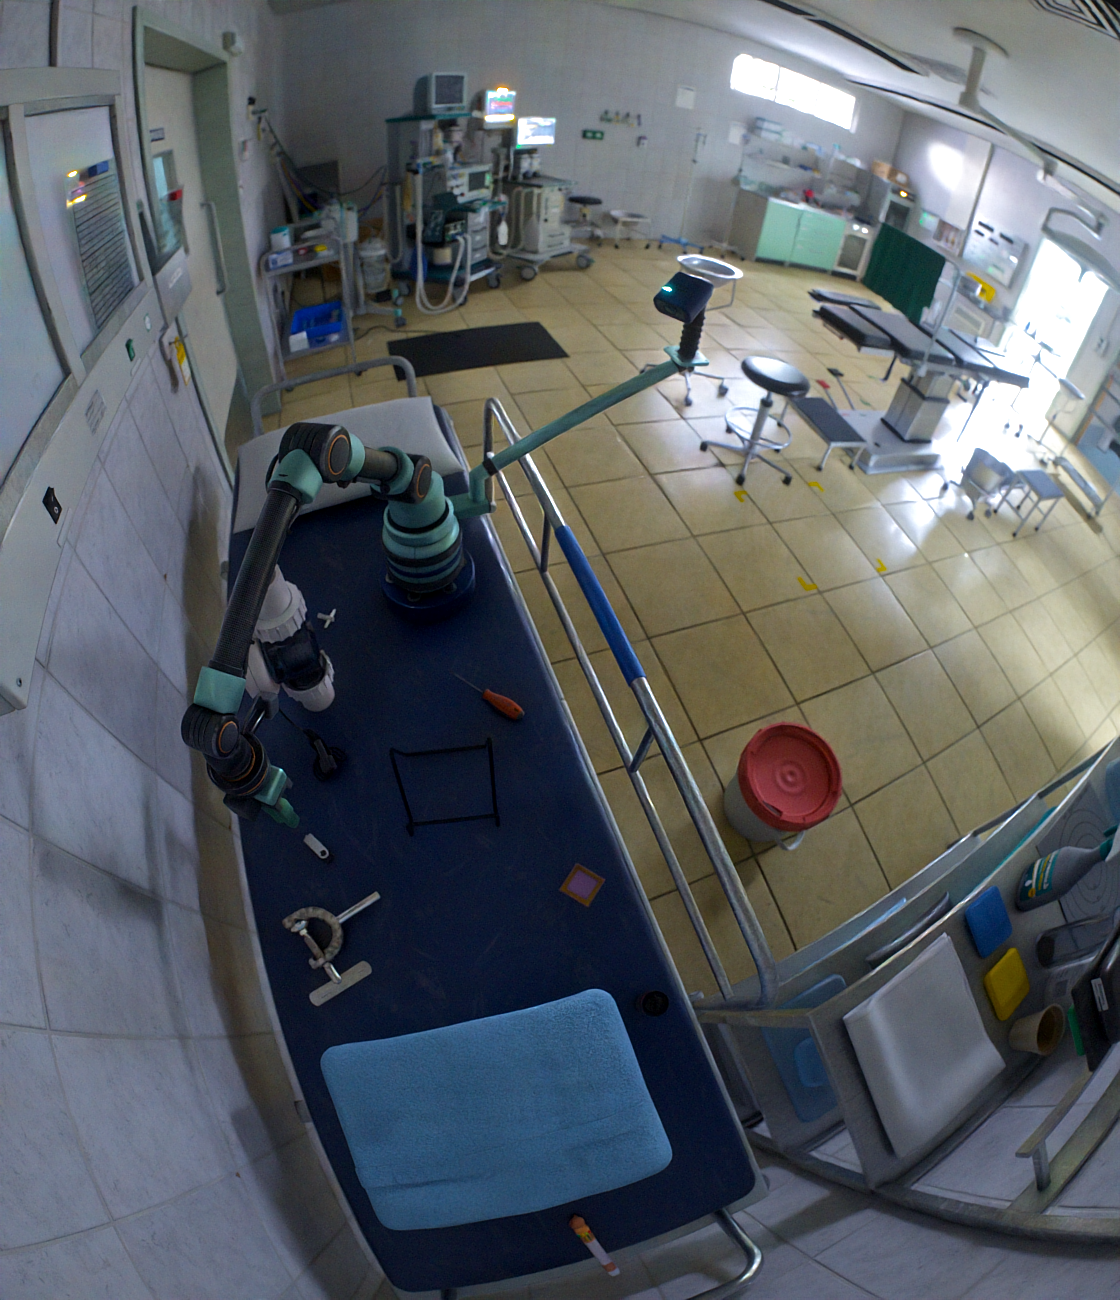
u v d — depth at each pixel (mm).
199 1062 498
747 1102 1024
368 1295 414
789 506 2525
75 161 309
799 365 3495
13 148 161
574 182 3514
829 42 2066
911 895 1378
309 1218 475
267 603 674
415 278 3396
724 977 663
